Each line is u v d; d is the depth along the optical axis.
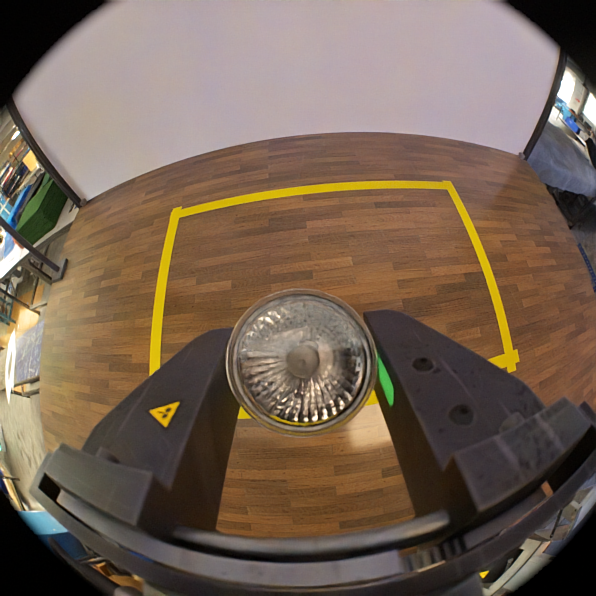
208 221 0.436
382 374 0.076
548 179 0.822
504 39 0.150
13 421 1.013
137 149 0.451
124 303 0.388
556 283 0.345
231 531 0.243
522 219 0.405
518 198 0.429
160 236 0.435
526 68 0.197
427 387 0.055
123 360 0.349
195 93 0.364
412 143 0.496
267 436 0.302
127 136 0.404
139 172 0.521
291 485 0.274
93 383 0.334
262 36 0.266
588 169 0.684
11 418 1.022
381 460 0.279
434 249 0.386
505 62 0.220
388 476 0.269
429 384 0.056
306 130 0.508
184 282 0.393
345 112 0.462
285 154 0.493
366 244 0.395
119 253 0.433
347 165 0.468
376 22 0.232
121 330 0.369
